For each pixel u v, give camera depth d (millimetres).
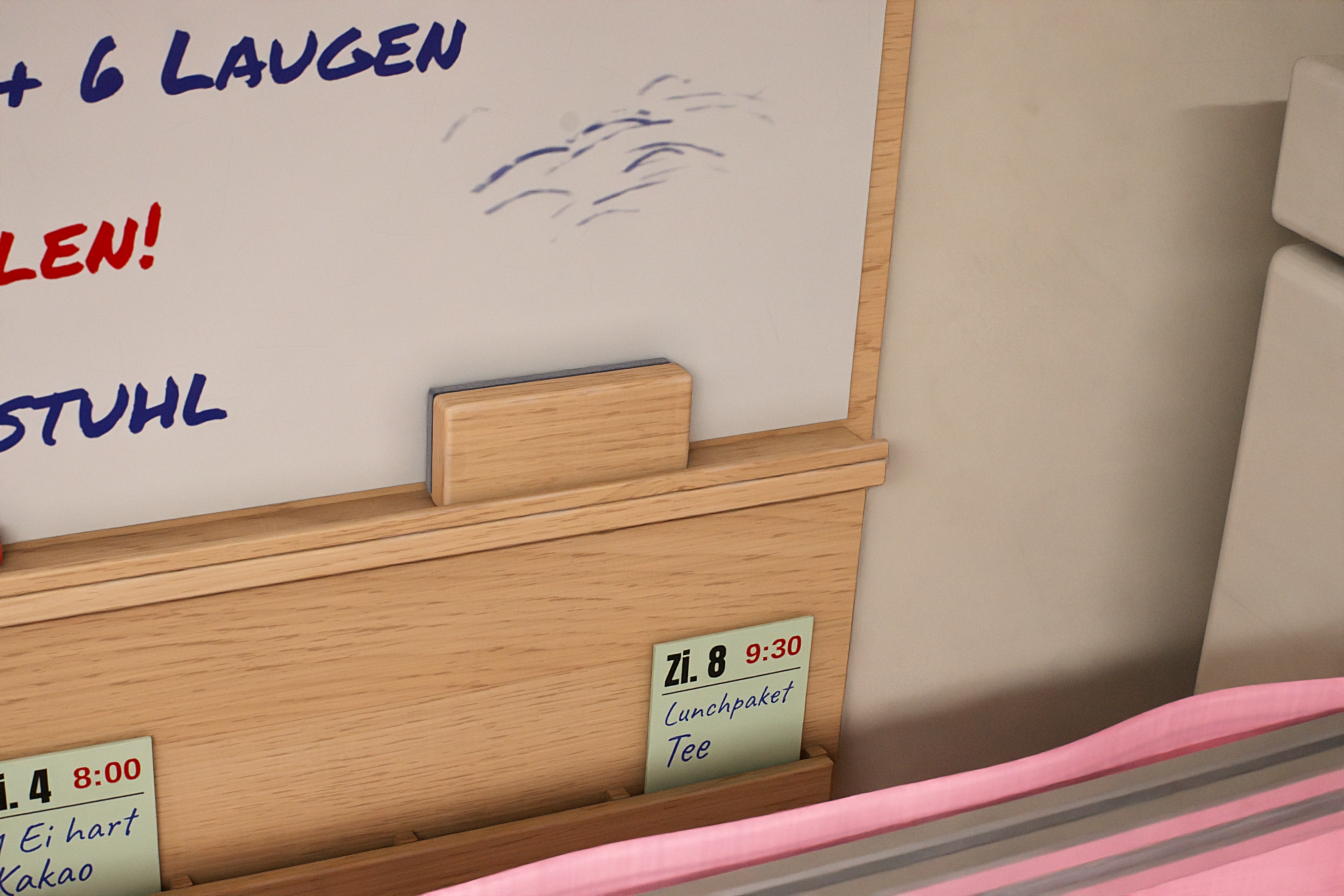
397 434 874
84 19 755
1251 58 1007
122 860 892
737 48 871
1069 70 965
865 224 930
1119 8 964
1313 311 865
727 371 929
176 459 837
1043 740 1121
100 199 784
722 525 962
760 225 908
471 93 830
